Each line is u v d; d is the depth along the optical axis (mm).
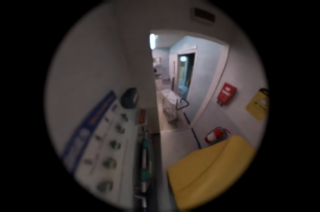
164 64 3081
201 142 1098
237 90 401
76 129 90
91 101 163
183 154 1111
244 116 326
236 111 427
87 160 86
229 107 525
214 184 119
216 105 749
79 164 60
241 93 358
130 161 322
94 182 65
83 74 127
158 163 1024
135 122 579
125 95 427
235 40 242
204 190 116
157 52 2648
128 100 378
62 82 65
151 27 309
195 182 198
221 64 530
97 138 151
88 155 96
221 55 483
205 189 119
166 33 395
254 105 224
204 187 131
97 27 122
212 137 669
